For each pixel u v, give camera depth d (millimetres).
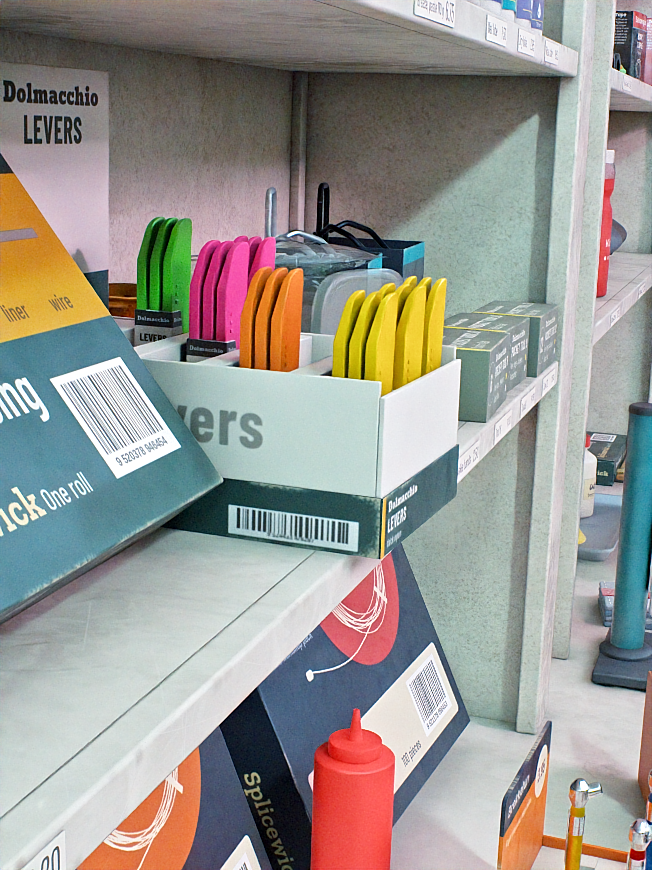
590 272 1432
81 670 506
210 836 870
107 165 800
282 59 1075
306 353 770
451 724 1252
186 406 672
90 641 535
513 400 1052
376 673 1151
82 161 774
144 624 555
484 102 1246
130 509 573
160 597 587
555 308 1212
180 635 544
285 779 985
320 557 649
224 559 642
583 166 1253
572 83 1195
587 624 1640
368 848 913
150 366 675
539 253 1257
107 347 636
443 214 1279
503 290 1275
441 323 724
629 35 2099
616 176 2471
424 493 705
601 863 999
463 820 1159
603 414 2565
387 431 640
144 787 450
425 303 721
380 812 912
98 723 461
